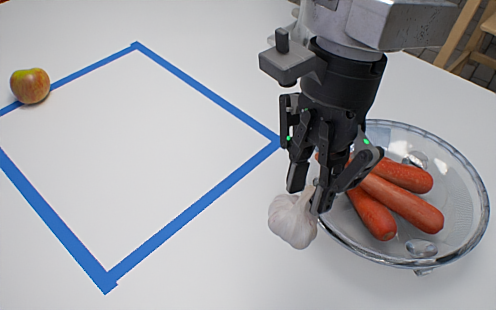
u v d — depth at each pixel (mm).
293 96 483
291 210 478
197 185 767
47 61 1020
